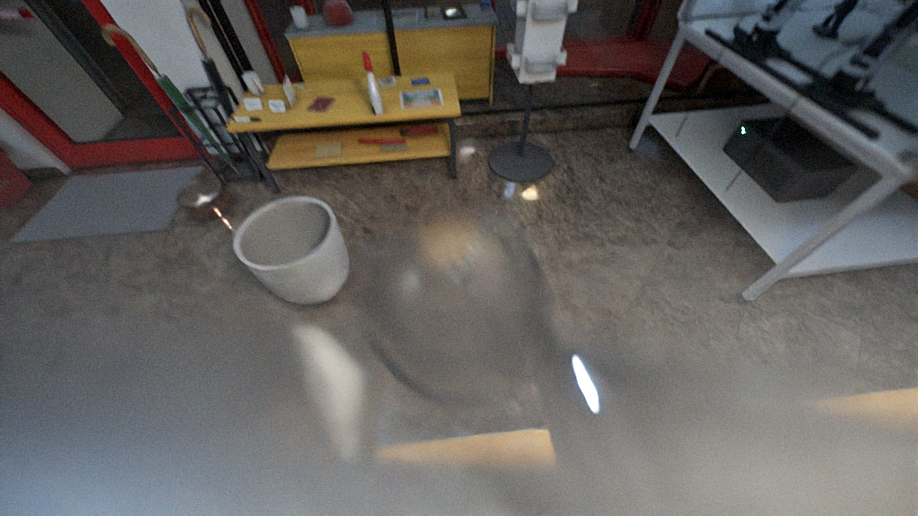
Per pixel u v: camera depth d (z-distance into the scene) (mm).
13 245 1856
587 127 2384
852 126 1050
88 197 2086
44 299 1626
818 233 1175
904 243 1395
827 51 1399
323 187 2084
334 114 1732
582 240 1755
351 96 1847
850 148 1059
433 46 2094
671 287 1561
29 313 1579
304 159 1986
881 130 1042
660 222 1817
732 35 1532
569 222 1837
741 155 1712
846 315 1448
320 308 1548
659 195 1948
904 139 1010
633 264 1649
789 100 1220
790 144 1548
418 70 2197
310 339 60
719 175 1696
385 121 1770
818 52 1396
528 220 1856
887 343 1367
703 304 1502
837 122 1078
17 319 1561
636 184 2014
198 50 1750
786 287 1543
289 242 1622
